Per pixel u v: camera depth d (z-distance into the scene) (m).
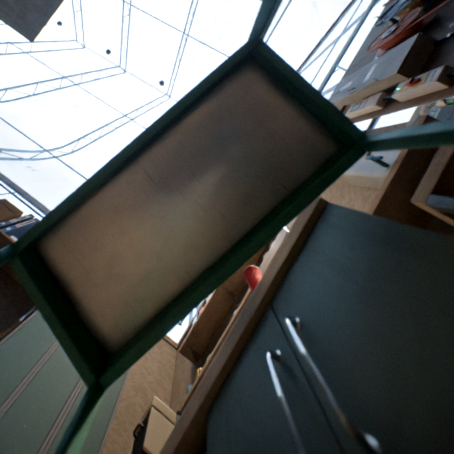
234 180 0.348
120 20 6.593
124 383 0.837
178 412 0.678
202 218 0.343
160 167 0.361
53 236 0.359
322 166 0.333
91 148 4.409
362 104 1.041
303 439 0.199
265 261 0.630
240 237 0.334
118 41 7.121
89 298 0.340
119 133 5.104
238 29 5.123
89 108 5.411
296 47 4.766
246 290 1.053
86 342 0.317
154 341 0.293
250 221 0.336
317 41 4.516
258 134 0.355
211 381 0.352
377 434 0.158
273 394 0.252
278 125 0.354
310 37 4.539
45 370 0.735
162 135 0.369
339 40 3.155
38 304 0.313
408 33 1.031
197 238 0.340
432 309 0.170
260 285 0.384
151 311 0.330
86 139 4.550
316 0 4.121
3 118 3.990
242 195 0.343
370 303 0.214
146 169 0.362
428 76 0.735
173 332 1.810
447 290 0.169
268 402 0.252
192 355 1.082
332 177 0.304
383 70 0.964
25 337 0.788
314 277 0.298
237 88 0.369
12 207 1.520
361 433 0.159
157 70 7.049
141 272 0.339
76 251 0.353
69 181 3.314
